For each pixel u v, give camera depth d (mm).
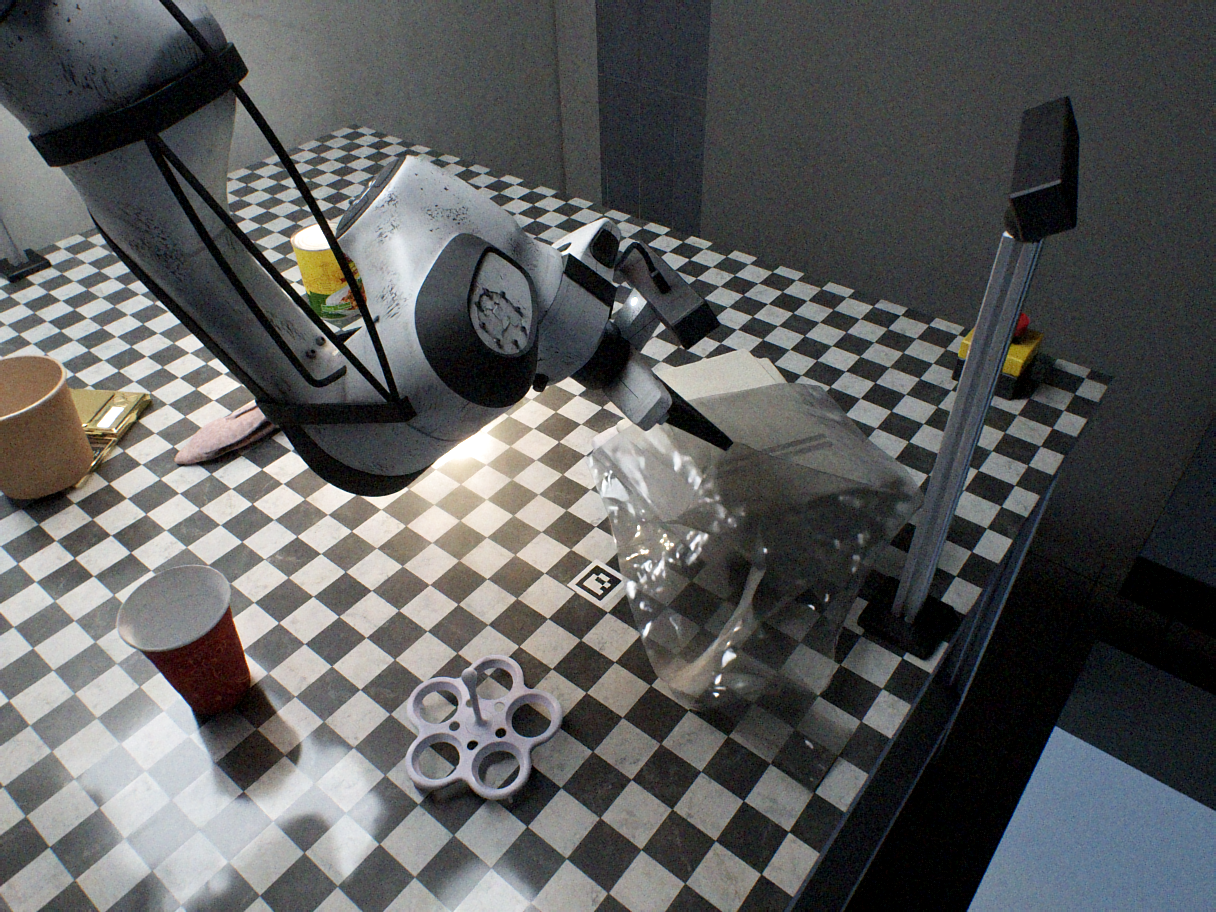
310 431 555
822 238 1879
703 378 921
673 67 1888
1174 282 1487
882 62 1601
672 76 1901
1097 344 1626
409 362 493
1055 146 467
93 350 1107
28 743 691
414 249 516
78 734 696
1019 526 832
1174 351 1547
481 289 507
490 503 877
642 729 683
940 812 1472
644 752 669
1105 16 1350
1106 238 1519
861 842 1208
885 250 1799
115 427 963
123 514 882
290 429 561
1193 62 1311
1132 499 1746
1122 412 1664
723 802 637
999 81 1494
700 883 595
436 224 530
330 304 1126
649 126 2012
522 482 899
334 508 879
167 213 475
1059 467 910
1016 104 1496
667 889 592
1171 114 1363
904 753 1305
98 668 743
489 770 662
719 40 1785
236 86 394
